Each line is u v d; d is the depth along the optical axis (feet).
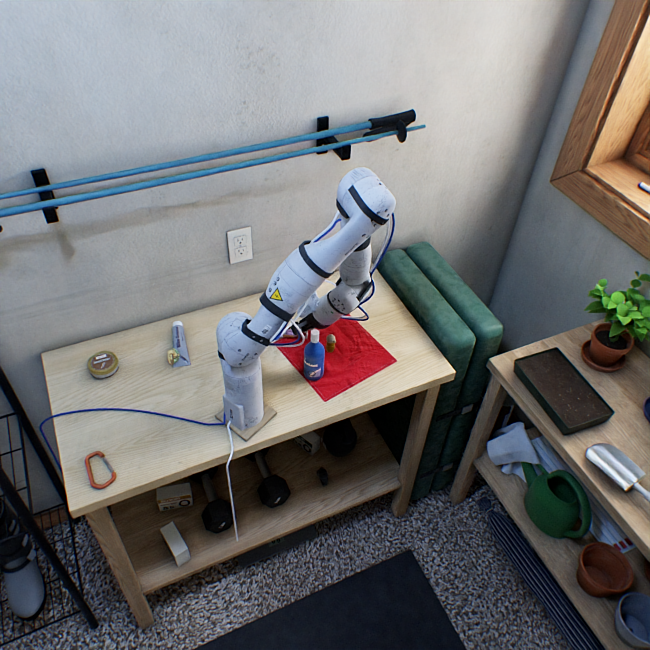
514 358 5.972
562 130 6.261
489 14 5.230
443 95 5.588
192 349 5.718
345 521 7.572
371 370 5.596
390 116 5.303
